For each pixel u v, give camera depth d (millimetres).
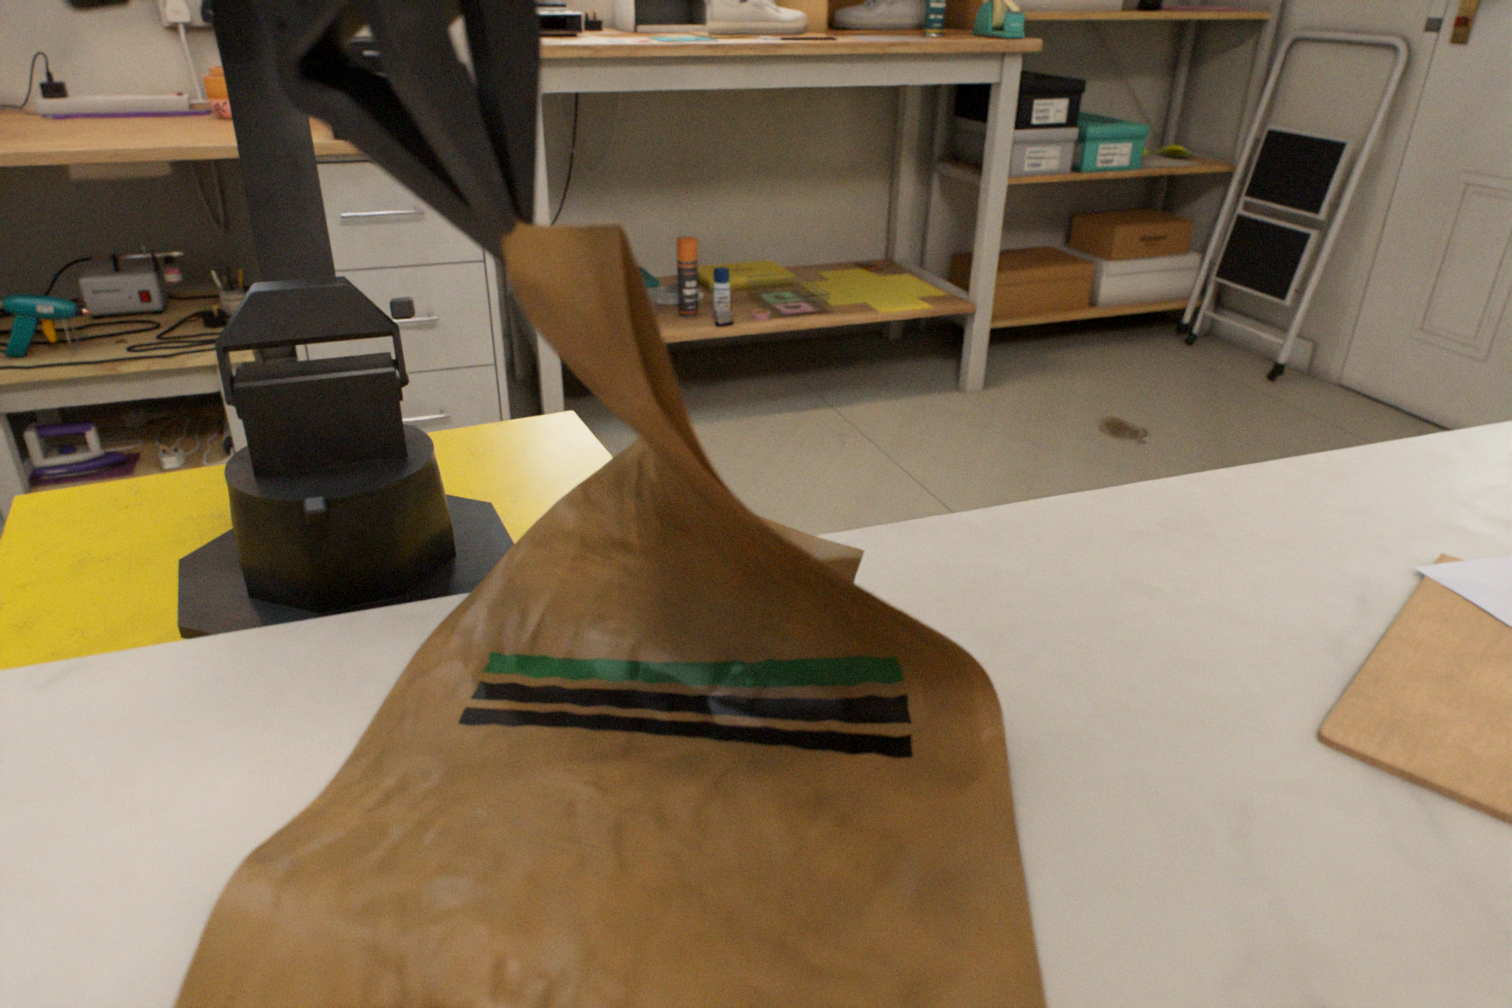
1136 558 573
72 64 2413
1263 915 356
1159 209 3540
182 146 1929
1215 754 430
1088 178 3017
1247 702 461
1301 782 415
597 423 2706
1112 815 398
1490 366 2600
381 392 636
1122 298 3291
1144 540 591
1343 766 424
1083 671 480
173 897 357
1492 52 2487
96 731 434
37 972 330
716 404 2834
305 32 272
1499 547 589
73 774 411
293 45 277
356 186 2093
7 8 2330
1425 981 334
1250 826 394
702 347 3240
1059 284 3186
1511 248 2511
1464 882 371
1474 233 2586
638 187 2972
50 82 2299
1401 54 2671
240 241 2688
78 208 2538
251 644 490
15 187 2477
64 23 2375
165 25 2412
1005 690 466
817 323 2677
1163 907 359
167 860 372
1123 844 385
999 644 498
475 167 283
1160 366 3154
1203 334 3420
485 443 882
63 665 474
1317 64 2934
